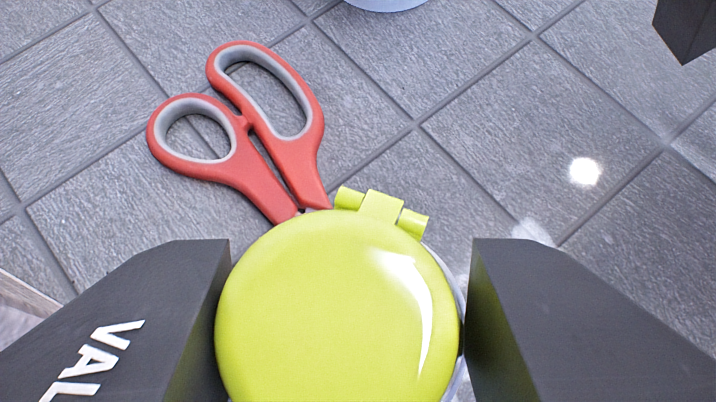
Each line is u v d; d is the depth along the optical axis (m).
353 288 0.079
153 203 0.242
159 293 0.082
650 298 0.223
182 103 0.251
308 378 0.076
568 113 0.258
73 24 0.284
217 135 0.256
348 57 0.273
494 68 0.269
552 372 0.066
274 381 0.076
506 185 0.244
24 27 0.283
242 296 0.080
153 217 0.240
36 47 0.278
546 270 0.087
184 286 0.083
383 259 0.079
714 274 0.226
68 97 0.265
